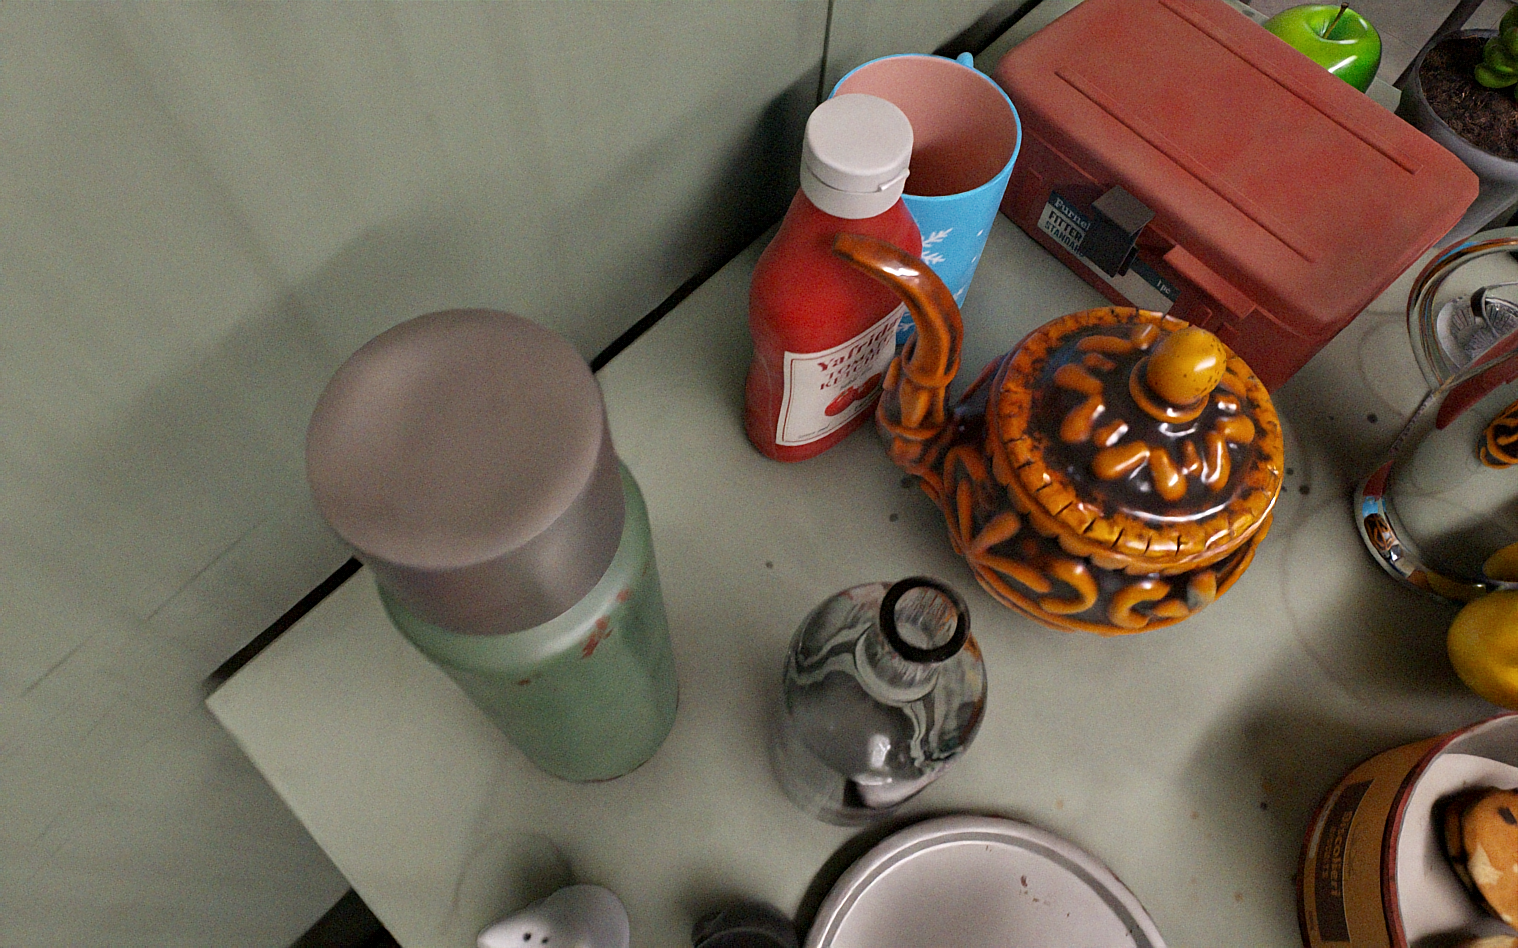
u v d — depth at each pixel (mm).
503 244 438
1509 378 401
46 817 458
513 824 439
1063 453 396
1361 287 475
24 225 273
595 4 385
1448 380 454
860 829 441
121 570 390
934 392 417
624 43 412
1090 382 395
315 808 441
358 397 226
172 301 326
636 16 407
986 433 421
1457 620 453
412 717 460
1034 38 547
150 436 357
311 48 305
